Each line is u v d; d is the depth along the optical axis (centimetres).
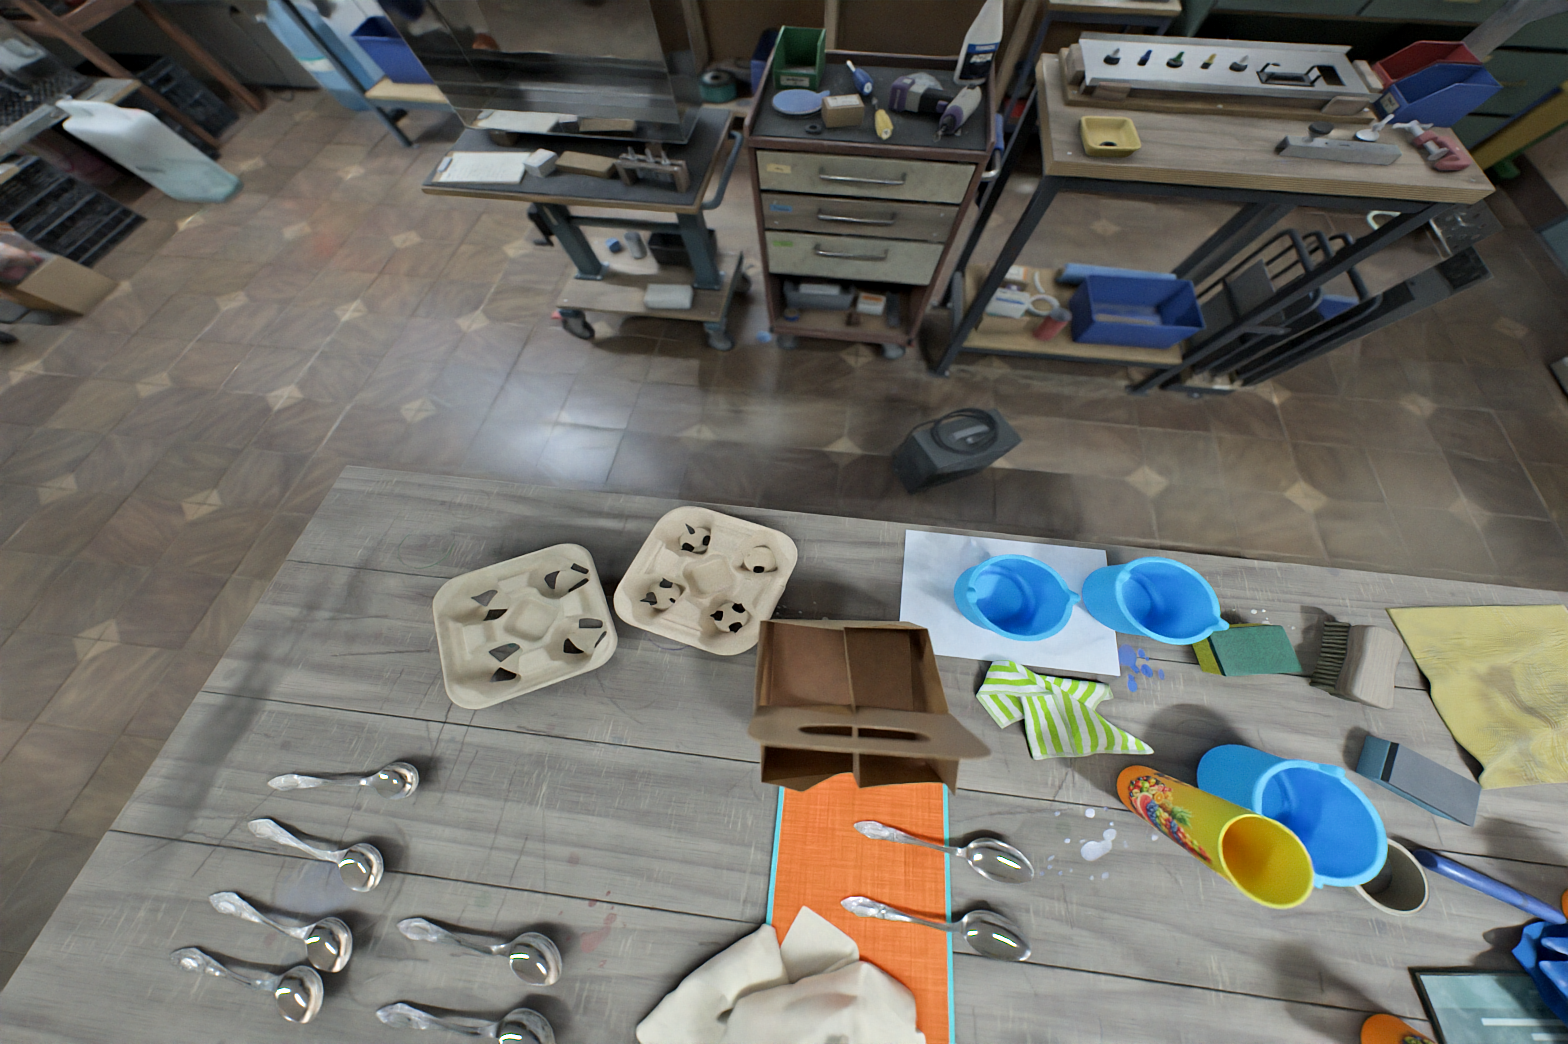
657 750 47.2
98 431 148.6
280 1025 38.6
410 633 51.9
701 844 43.8
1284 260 183.0
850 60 95.7
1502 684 49.8
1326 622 52.4
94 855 43.4
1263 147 81.3
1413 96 85.4
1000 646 51.3
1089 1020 38.8
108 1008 39.0
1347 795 40.5
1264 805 44.5
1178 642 44.9
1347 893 42.4
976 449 110.3
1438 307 172.5
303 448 146.1
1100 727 46.6
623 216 193.3
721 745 47.3
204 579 128.4
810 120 87.9
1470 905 42.1
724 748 47.2
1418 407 153.8
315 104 228.3
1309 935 41.2
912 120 87.9
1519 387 157.1
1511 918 41.7
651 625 48.1
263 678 49.9
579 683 49.7
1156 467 143.9
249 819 44.6
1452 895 42.4
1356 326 112.8
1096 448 146.7
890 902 41.8
